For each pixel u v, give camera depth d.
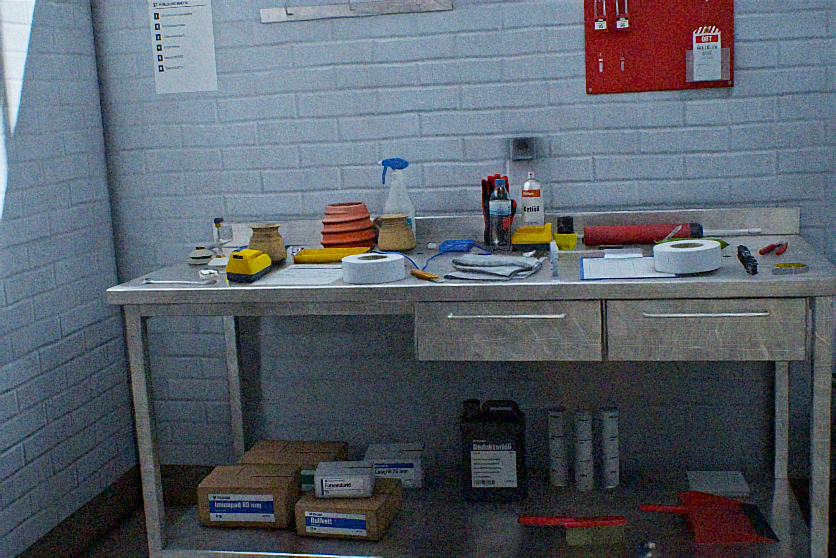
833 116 2.977
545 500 3.030
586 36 3.067
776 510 2.872
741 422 3.183
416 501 3.074
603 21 3.023
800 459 3.167
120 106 3.408
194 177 3.400
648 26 3.028
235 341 3.387
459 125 3.197
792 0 2.945
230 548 2.811
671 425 3.228
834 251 3.041
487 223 3.108
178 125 3.380
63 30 3.192
